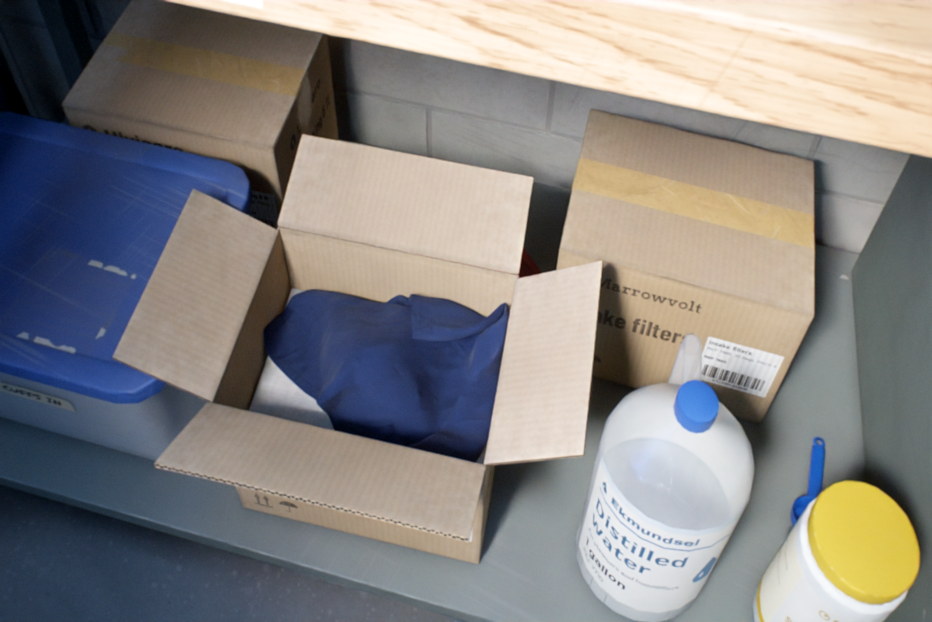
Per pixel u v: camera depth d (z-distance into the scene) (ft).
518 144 4.363
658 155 3.428
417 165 3.251
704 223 3.227
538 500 3.299
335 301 3.259
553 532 3.227
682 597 2.896
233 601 3.582
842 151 3.907
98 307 2.940
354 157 3.272
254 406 3.097
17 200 3.206
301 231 3.181
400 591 3.085
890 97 0.976
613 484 2.600
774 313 3.053
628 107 4.036
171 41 3.744
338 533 3.201
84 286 2.989
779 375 3.271
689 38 0.988
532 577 3.128
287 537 3.187
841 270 3.990
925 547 2.780
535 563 3.158
